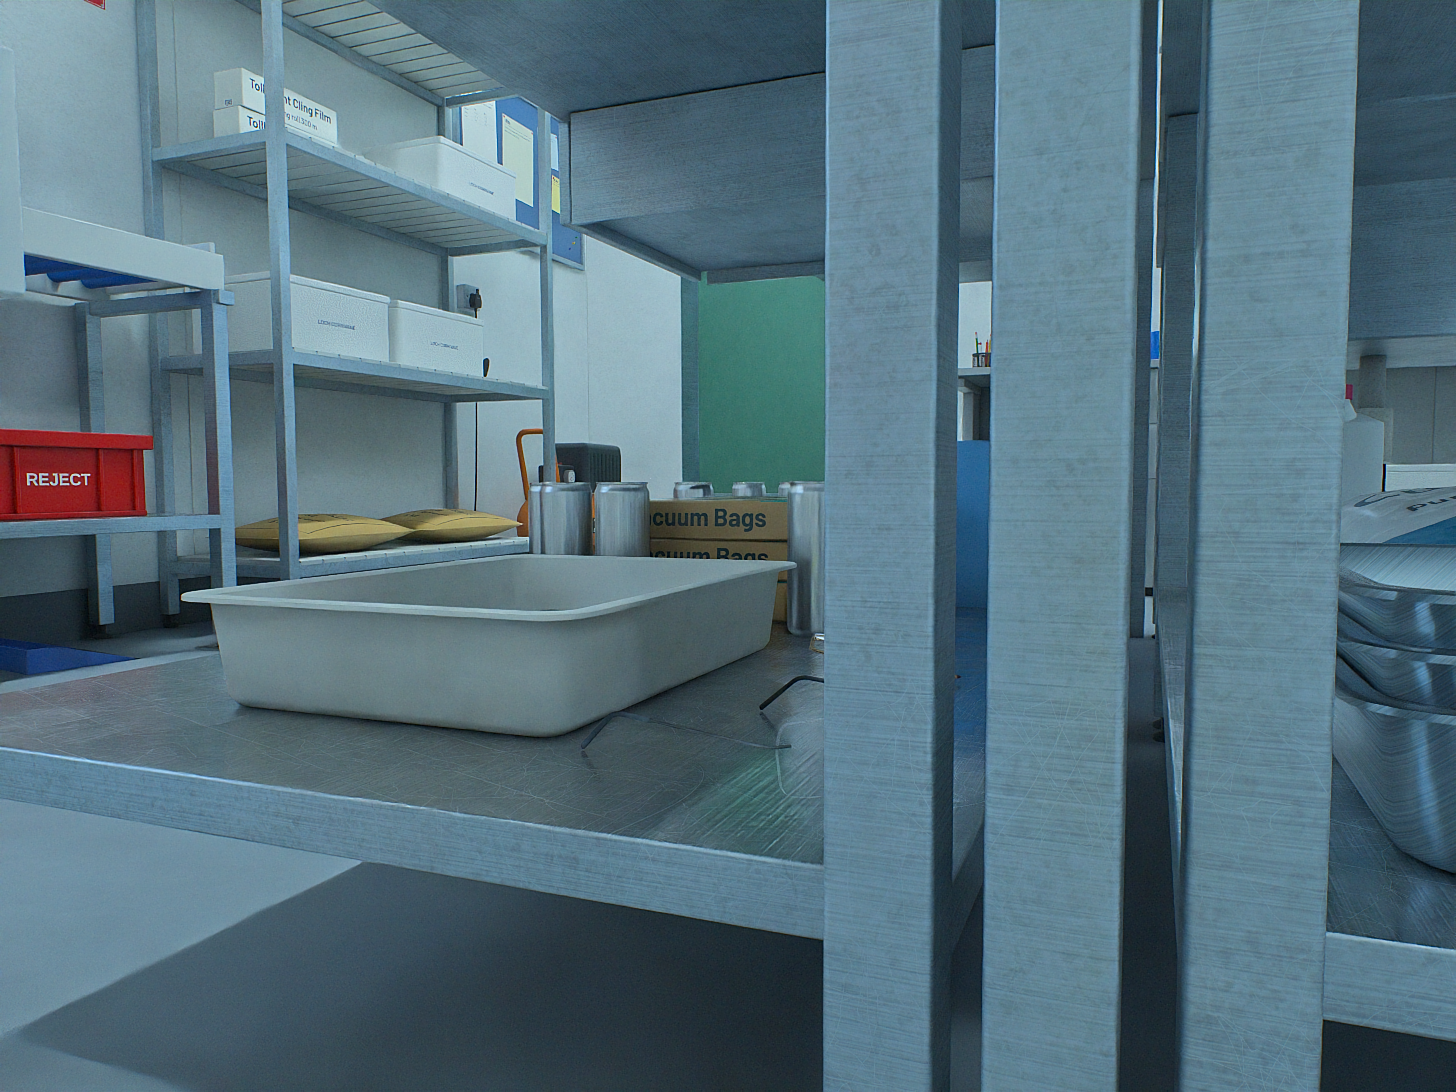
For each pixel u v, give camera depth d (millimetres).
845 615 339
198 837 1065
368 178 2700
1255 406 294
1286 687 295
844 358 333
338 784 496
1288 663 294
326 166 2687
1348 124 281
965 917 402
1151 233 2341
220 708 666
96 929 846
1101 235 291
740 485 1726
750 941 819
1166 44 1156
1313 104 283
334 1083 627
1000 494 307
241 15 2828
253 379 2861
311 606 608
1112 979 303
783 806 460
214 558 2275
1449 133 1457
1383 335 1718
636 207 1333
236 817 504
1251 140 290
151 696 705
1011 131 299
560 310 4381
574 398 4503
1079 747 303
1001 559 308
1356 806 457
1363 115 1384
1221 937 306
